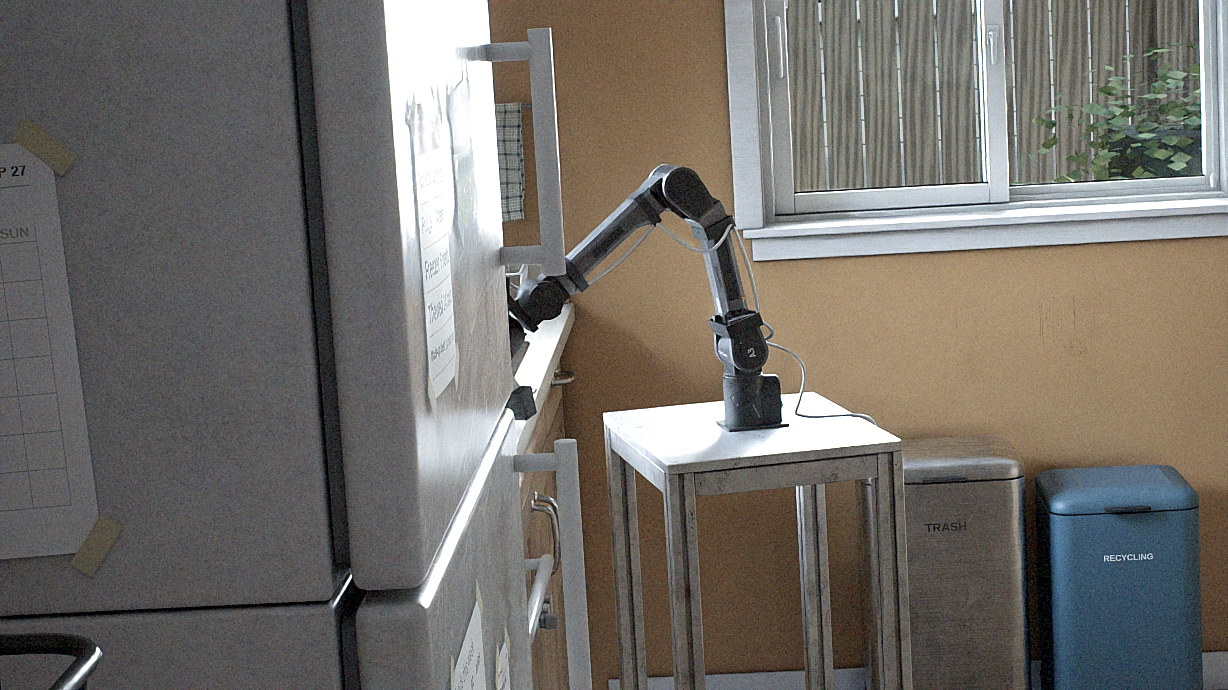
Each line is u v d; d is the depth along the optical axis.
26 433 1.621
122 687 1.649
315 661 1.641
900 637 3.686
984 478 4.804
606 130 5.049
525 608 2.358
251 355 1.609
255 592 1.635
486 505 2.046
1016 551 4.829
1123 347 5.077
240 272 1.601
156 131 1.588
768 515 5.166
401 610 1.636
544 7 5.014
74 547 1.633
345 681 1.655
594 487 5.171
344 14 1.571
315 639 1.639
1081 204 5.134
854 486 5.148
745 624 5.206
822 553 4.086
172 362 1.612
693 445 3.696
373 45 1.575
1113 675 4.857
